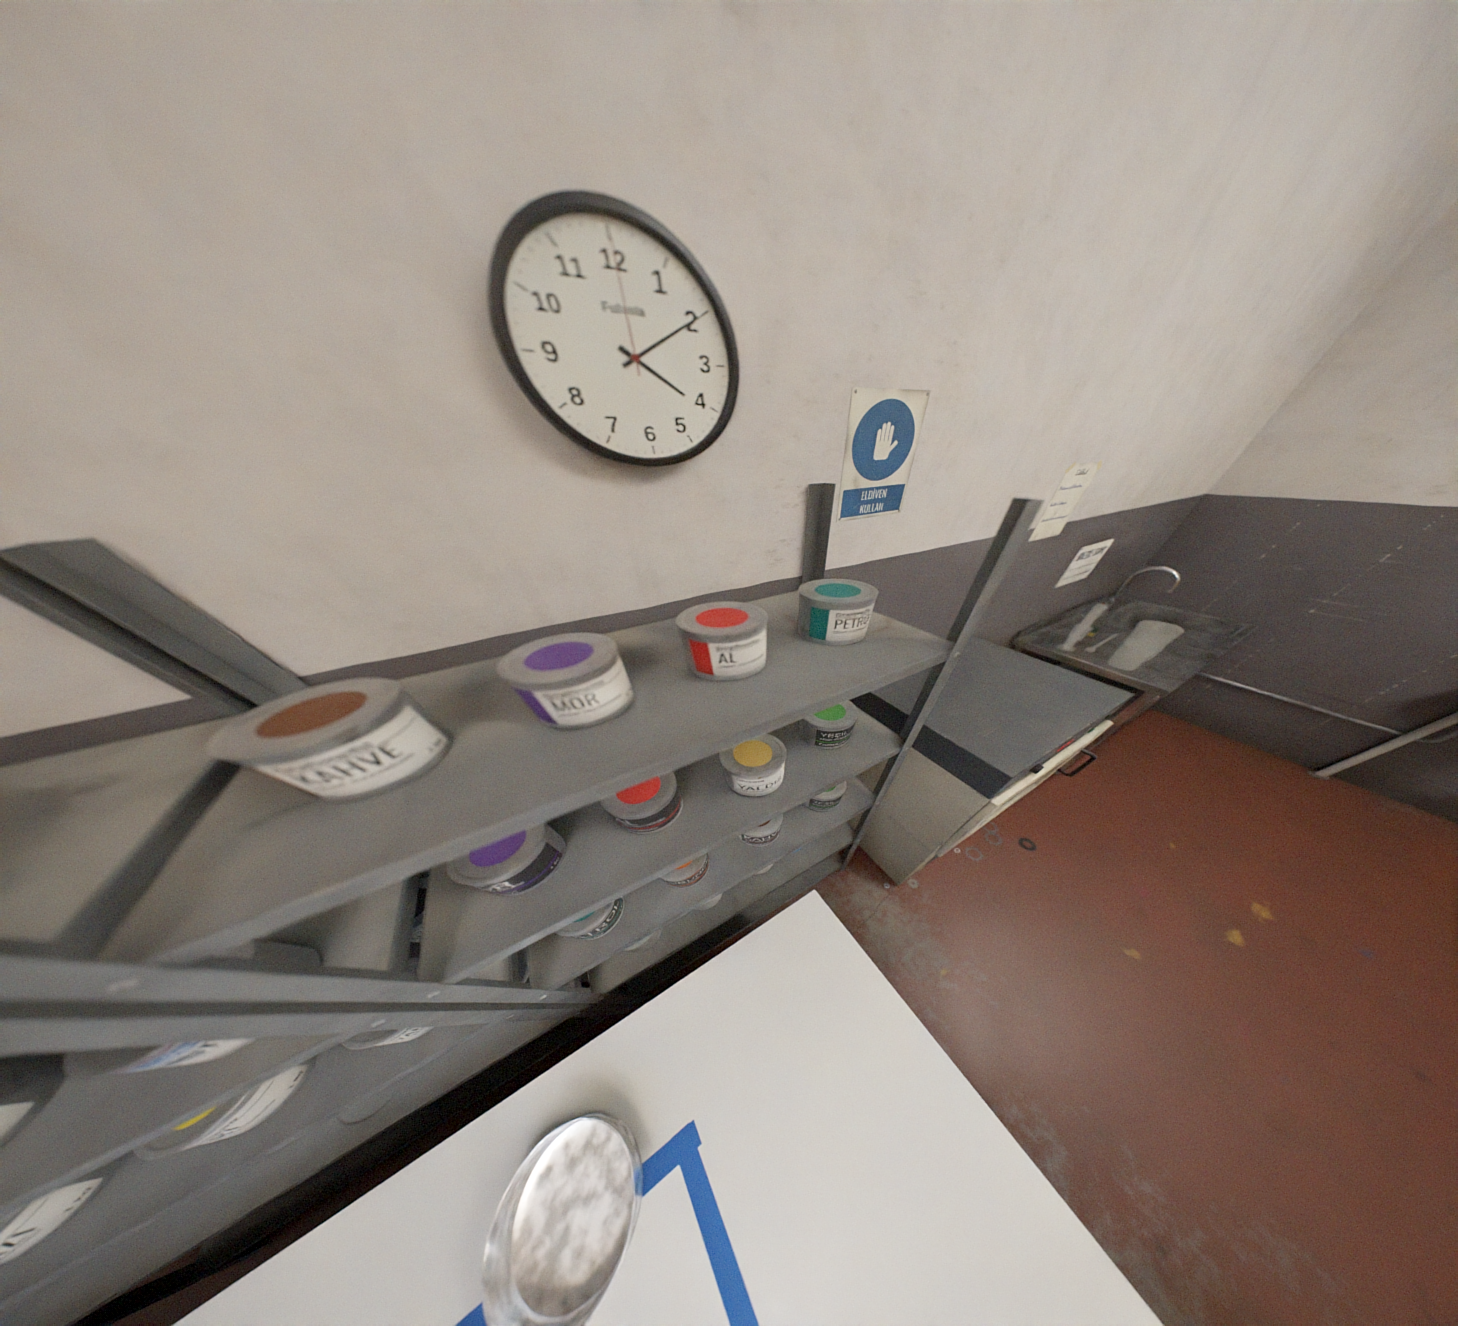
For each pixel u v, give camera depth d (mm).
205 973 268
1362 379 1446
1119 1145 951
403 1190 582
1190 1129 970
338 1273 524
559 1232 545
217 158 266
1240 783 1935
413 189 310
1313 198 863
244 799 354
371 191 302
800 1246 534
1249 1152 937
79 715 413
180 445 334
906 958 1307
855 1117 635
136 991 249
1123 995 1207
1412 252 1283
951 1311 491
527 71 302
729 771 646
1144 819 1764
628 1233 512
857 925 1400
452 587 511
